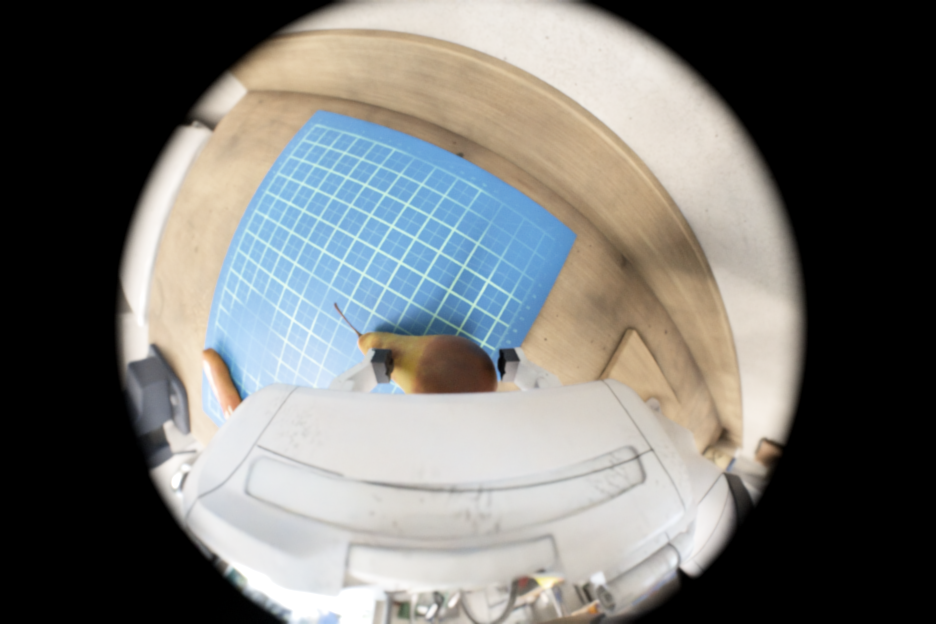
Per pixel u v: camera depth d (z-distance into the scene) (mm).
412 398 75
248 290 144
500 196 164
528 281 176
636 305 198
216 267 135
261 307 148
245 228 135
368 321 164
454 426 64
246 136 114
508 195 165
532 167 155
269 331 152
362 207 152
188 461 438
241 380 151
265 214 137
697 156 54
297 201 142
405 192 155
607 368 197
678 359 224
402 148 148
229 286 139
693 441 118
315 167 139
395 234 159
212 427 150
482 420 67
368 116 140
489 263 170
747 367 136
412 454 54
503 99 95
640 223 131
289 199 140
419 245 162
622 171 100
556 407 71
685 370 232
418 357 119
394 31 55
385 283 162
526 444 58
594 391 78
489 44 61
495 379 125
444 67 80
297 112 123
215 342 141
